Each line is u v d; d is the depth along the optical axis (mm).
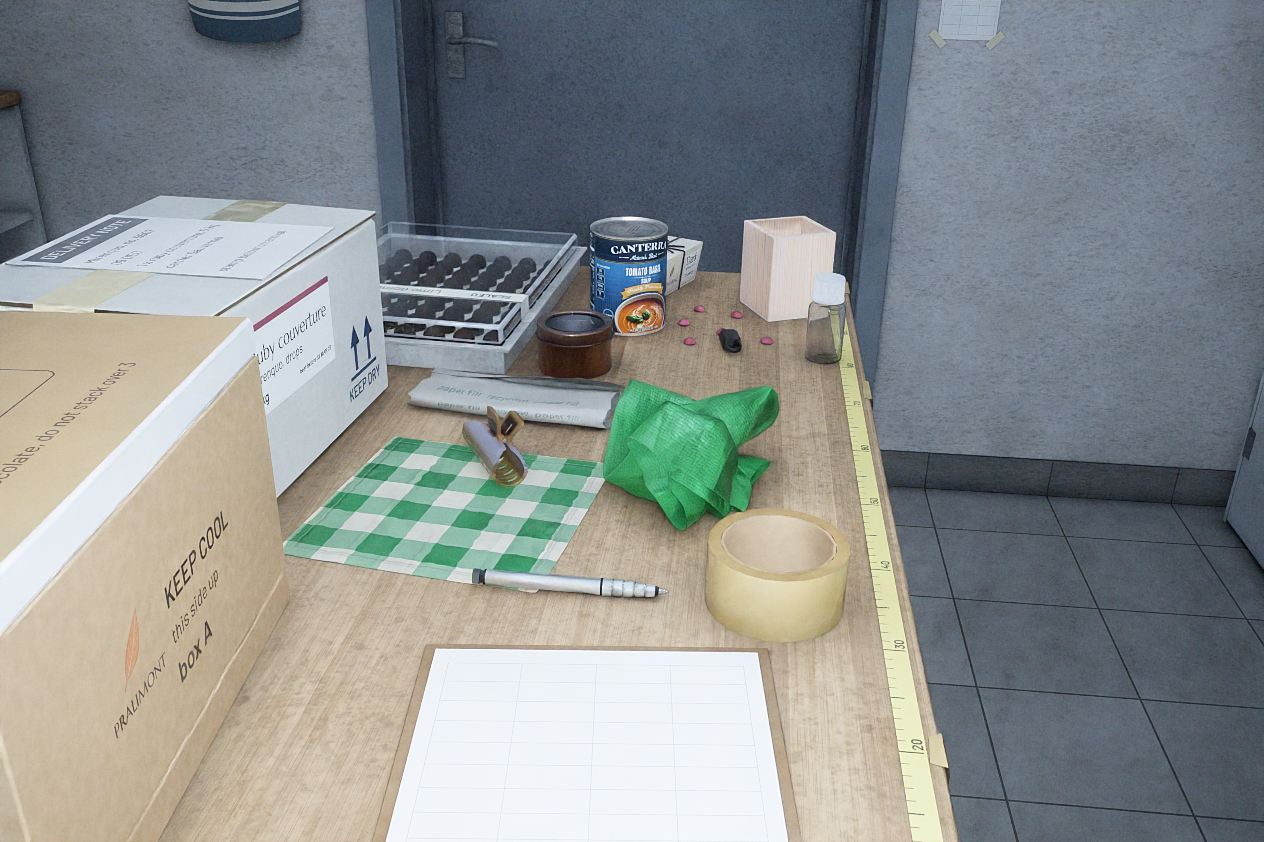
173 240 955
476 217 2920
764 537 832
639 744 668
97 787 529
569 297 1402
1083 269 2613
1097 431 2777
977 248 2617
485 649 748
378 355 1101
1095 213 2557
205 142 2693
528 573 815
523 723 683
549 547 871
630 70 2728
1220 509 2815
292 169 2700
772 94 2719
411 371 1181
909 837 611
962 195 2570
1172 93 2435
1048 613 2394
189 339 674
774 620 761
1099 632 2335
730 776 645
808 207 2824
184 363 640
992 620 2367
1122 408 2745
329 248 978
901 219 2606
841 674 738
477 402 1079
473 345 1166
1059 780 1943
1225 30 2373
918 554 2598
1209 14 2363
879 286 2665
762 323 1331
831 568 763
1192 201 2525
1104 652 2274
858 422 1085
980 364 2734
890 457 2859
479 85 2779
